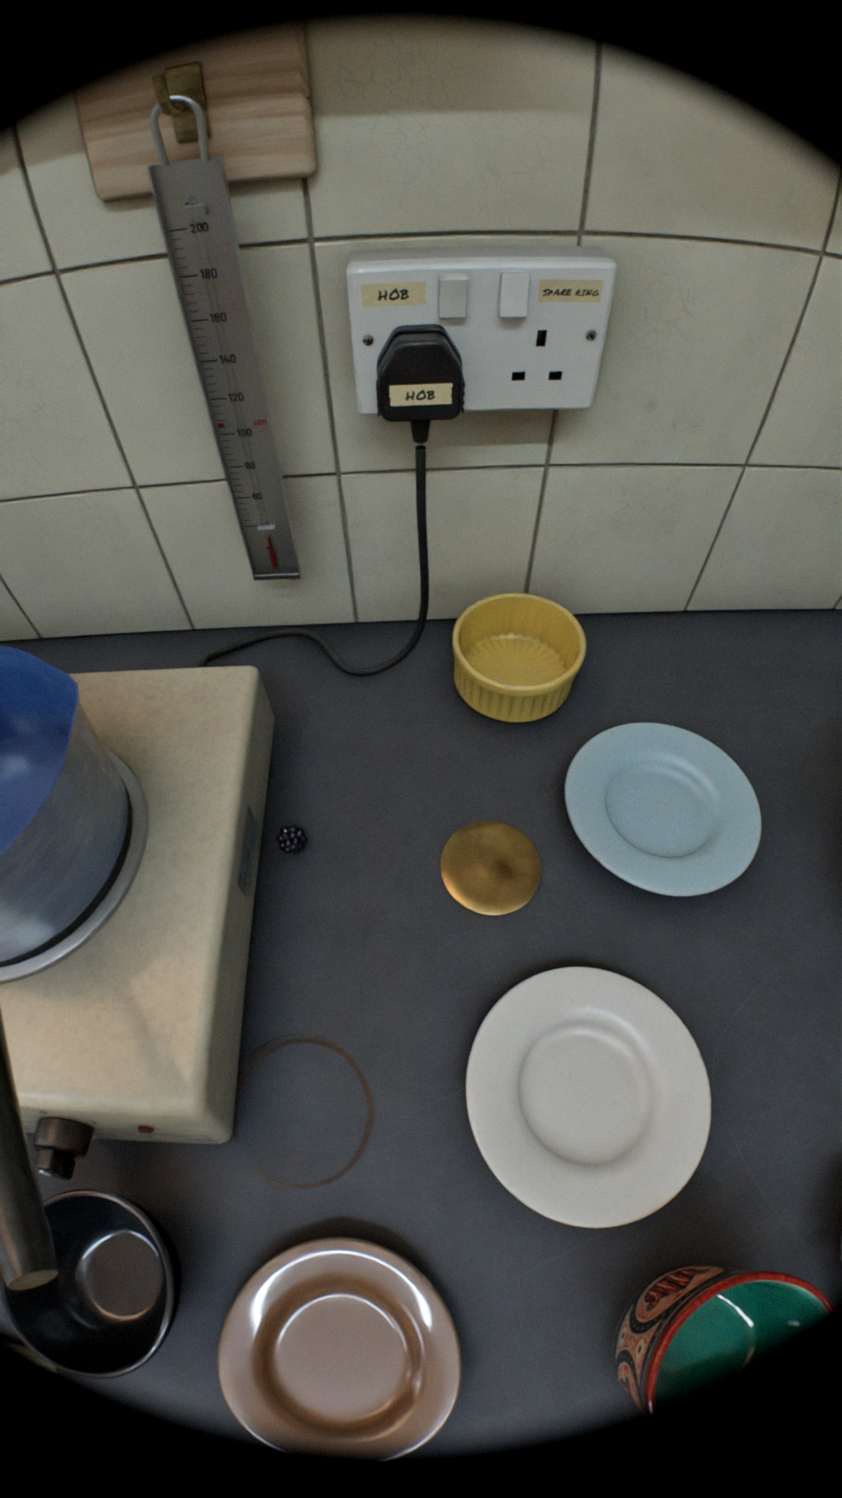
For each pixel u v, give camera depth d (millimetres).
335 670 545
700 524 487
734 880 422
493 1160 316
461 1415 260
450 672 539
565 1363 273
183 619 564
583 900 419
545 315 328
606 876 428
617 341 372
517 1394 265
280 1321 284
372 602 552
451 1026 377
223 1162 337
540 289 316
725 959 392
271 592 540
